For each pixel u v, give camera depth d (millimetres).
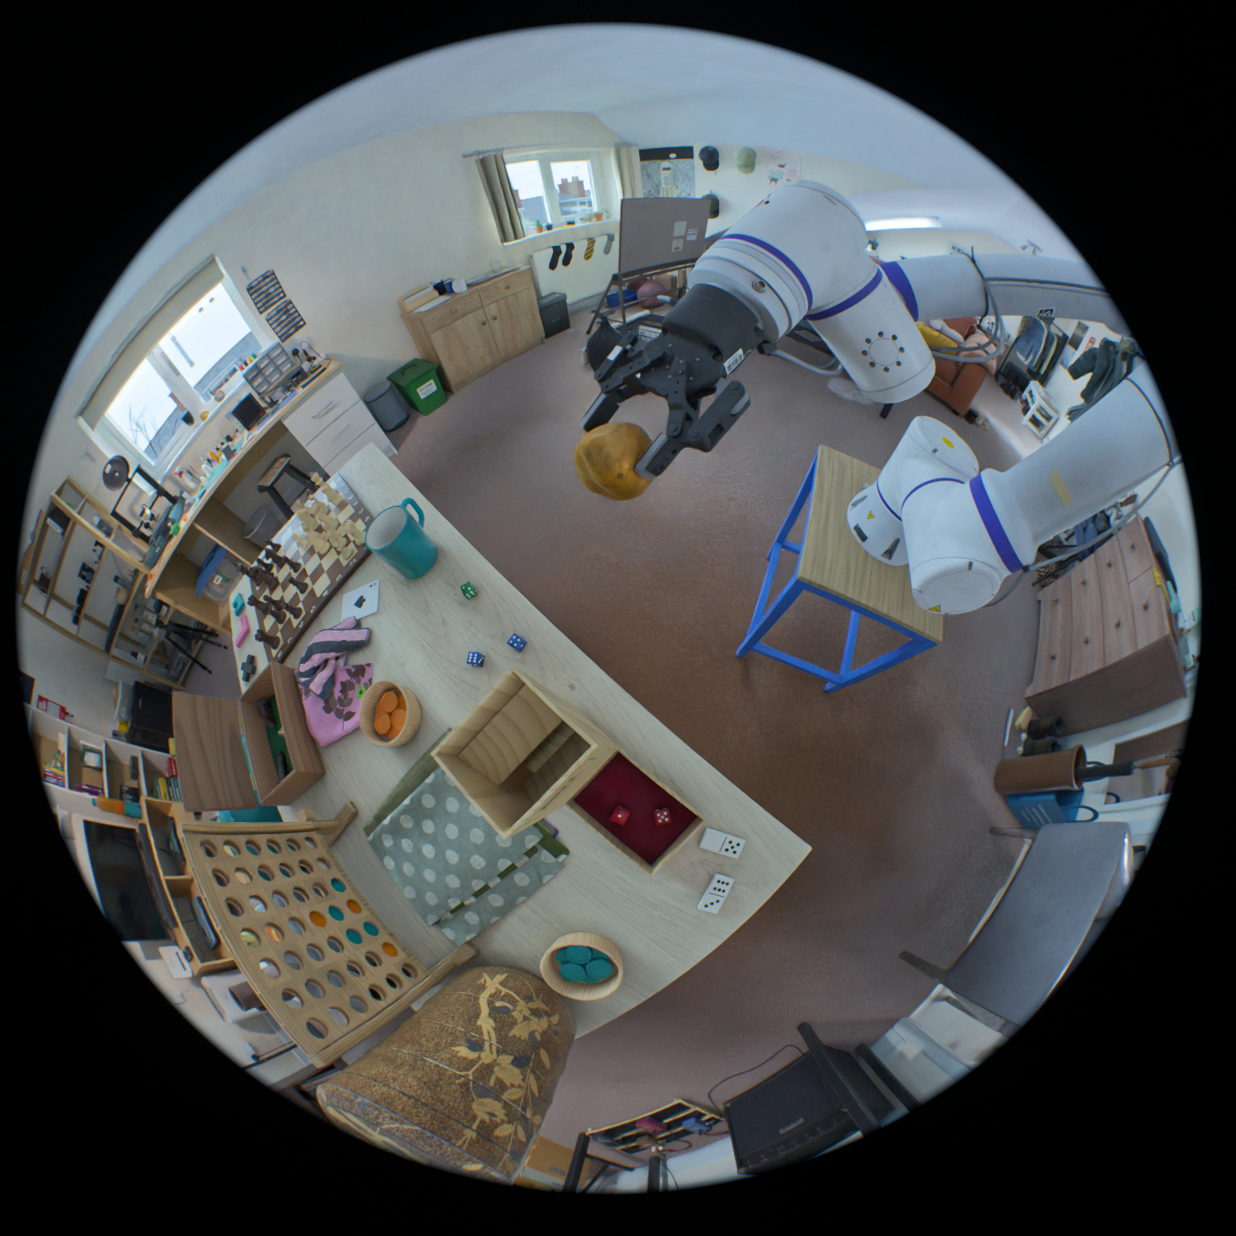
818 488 699
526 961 270
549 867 323
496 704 228
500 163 906
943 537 348
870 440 1532
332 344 1386
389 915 294
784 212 126
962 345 1254
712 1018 595
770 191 1123
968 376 1307
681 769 360
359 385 1751
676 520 1398
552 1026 174
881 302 158
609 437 256
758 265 155
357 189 620
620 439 255
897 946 575
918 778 860
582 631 1246
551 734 346
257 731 389
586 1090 427
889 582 587
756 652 1035
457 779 194
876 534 583
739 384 206
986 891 536
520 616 457
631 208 1210
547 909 302
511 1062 107
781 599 718
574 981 244
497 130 690
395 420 1952
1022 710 826
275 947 109
